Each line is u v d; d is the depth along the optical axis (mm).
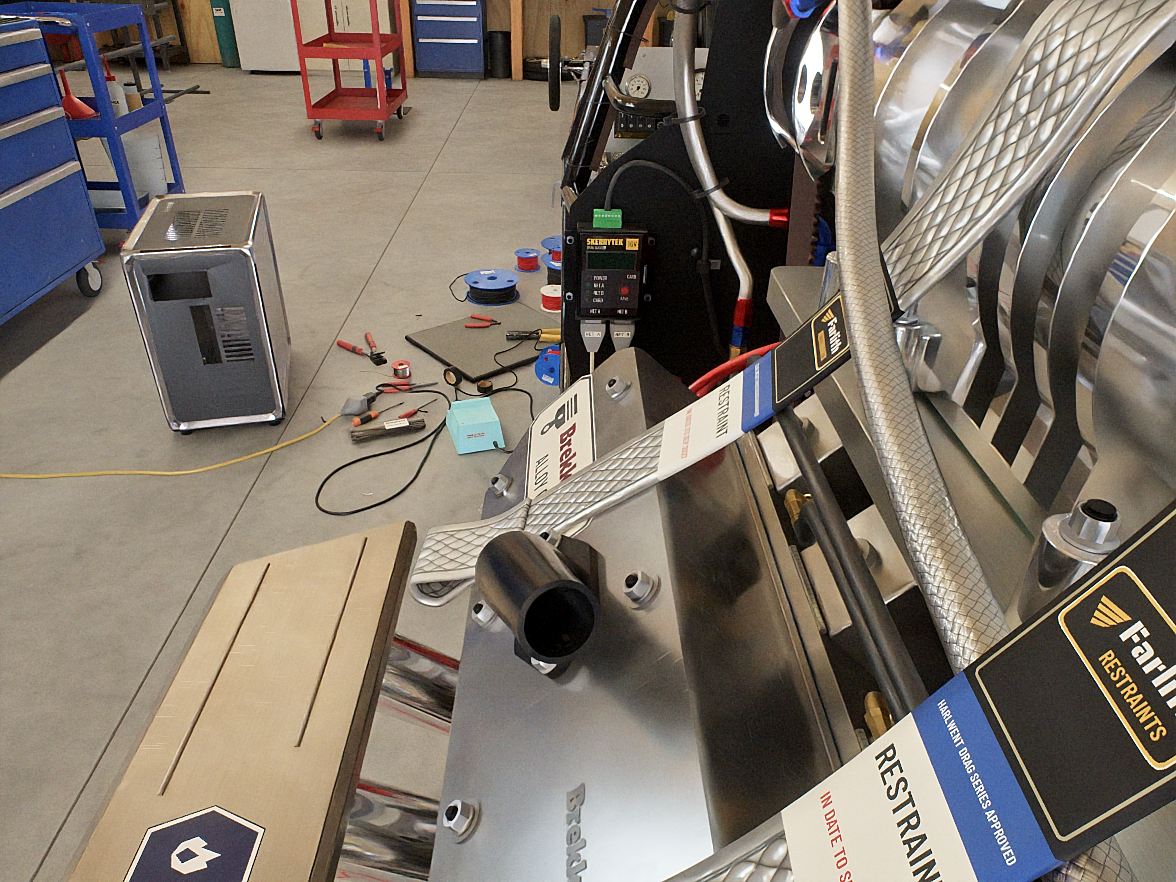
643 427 464
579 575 395
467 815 345
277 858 408
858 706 396
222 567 1709
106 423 2182
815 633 423
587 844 290
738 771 289
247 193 2289
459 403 2125
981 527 324
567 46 7479
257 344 2055
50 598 1621
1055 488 321
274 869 403
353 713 483
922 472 242
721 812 265
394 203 3941
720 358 1084
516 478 552
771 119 721
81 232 2722
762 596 424
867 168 350
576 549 418
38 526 1810
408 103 6116
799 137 623
